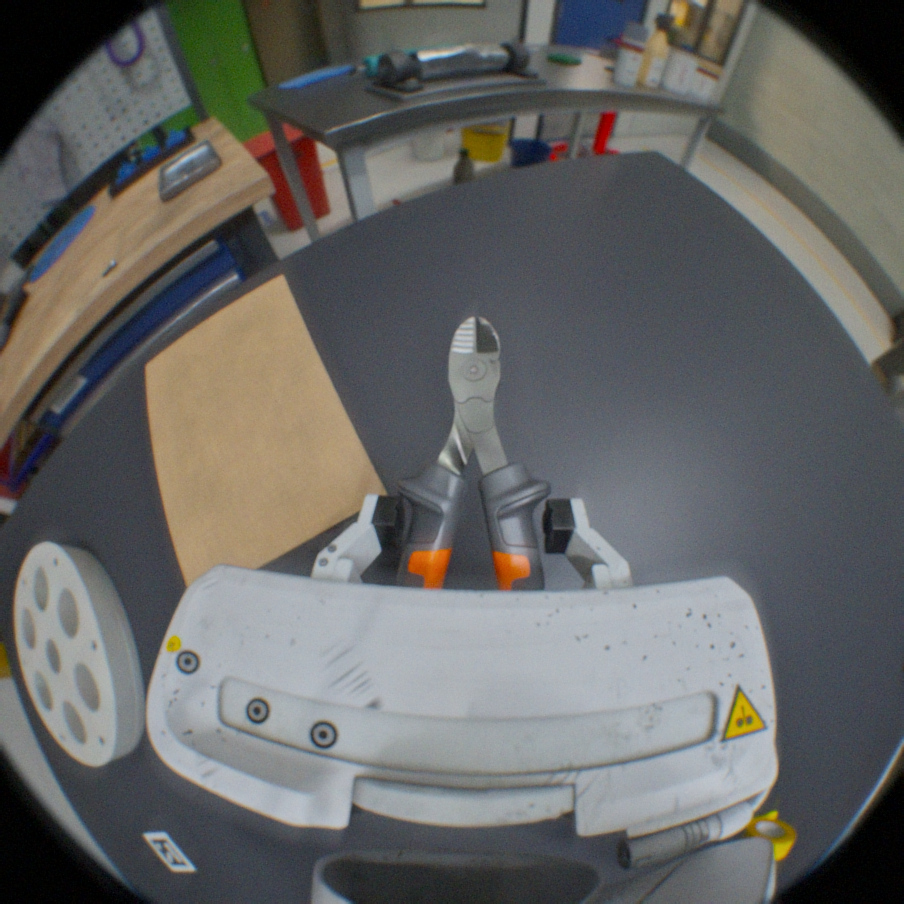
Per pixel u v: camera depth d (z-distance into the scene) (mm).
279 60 1578
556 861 57
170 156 435
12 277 1072
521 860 63
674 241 386
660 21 320
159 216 340
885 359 1087
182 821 157
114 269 306
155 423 290
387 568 258
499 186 408
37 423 344
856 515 265
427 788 54
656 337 328
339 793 54
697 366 318
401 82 379
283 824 177
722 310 348
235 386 302
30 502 258
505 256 357
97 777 150
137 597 238
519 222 379
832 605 233
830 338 354
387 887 54
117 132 347
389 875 58
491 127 1444
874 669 193
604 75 547
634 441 291
